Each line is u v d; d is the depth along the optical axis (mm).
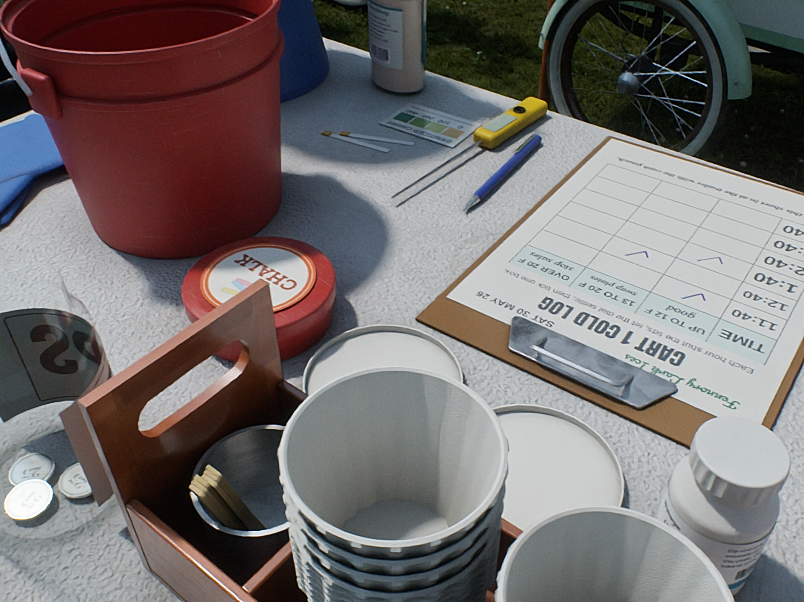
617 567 278
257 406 411
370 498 336
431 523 331
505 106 788
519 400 485
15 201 653
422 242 613
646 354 510
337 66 866
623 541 271
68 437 373
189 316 508
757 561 399
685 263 583
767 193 654
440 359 508
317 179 686
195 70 502
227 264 535
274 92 576
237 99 535
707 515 347
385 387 311
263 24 524
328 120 769
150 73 492
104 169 544
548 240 607
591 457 446
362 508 337
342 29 2871
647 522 263
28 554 407
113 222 582
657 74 1918
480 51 2666
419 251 604
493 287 564
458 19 2952
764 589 388
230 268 532
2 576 398
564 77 2066
